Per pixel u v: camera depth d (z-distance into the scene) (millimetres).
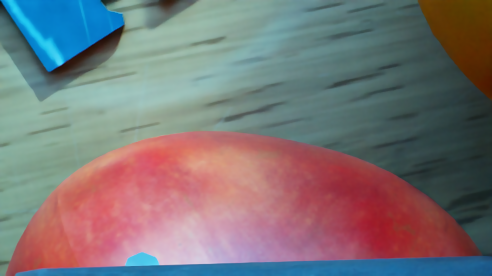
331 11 178
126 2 177
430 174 183
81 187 142
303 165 143
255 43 179
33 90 179
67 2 175
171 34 178
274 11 178
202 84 180
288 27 179
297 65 180
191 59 179
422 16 179
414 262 63
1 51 178
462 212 184
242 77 180
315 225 132
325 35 179
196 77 180
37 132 181
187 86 180
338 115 181
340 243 131
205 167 139
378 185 144
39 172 182
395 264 63
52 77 179
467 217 184
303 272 62
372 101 181
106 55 179
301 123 181
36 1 175
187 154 142
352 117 181
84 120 180
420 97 181
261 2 178
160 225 131
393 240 135
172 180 137
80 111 180
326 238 131
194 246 128
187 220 131
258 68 180
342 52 179
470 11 132
